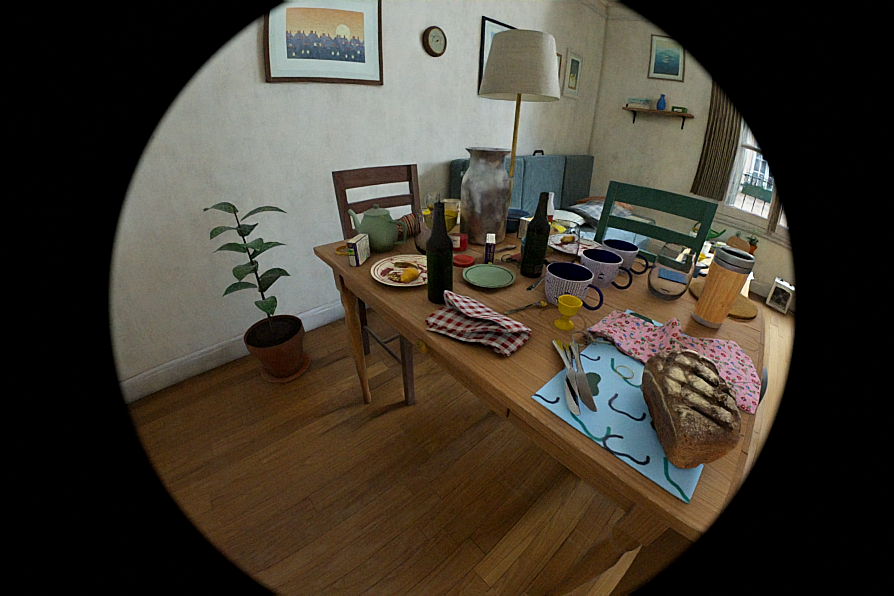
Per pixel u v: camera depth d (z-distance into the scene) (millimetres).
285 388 1397
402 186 1854
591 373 495
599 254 812
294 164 1391
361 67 1382
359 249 834
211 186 1187
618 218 1179
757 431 1158
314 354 1618
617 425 404
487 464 1110
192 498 888
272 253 1493
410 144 1770
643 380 441
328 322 1871
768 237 2169
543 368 508
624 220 1167
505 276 789
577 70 2505
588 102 2845
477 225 981
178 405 1246
